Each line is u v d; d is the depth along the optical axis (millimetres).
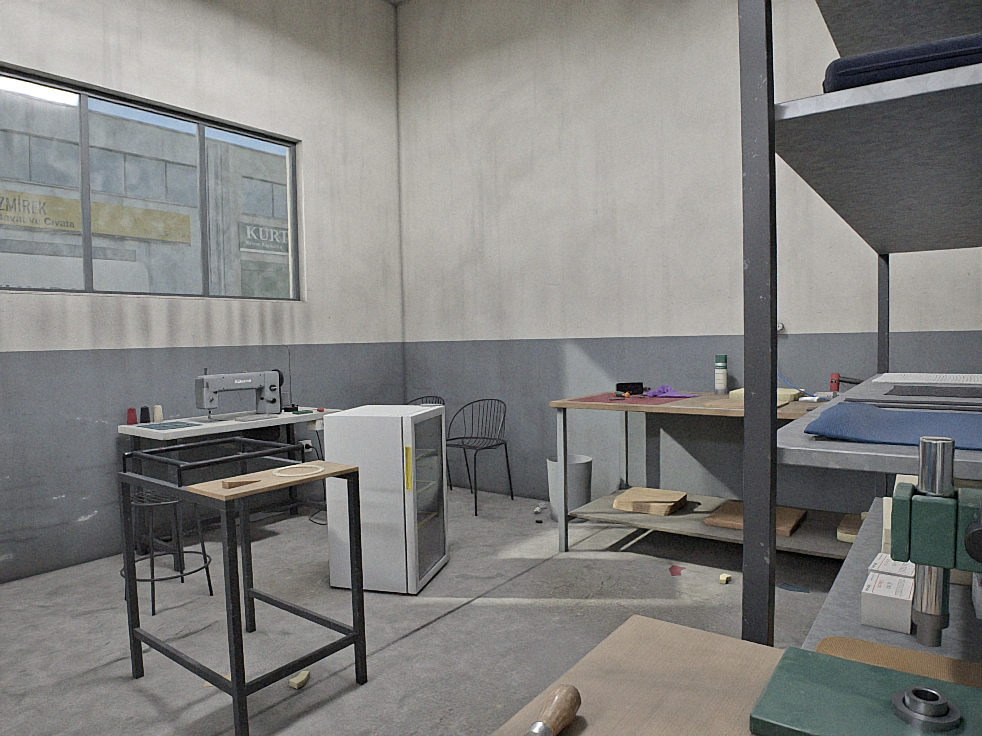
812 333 3569
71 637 2559
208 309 4065
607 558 3440
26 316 3238
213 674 1912
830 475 3549
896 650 1104
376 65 5191
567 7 4378
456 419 5188
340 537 3054
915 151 944
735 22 3714
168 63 3811
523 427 4797
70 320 3411
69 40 3359
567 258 4494
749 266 810
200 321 4023
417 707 2055
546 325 4628
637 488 3859
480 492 5018
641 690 617
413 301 5404
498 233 4838
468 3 4890
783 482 3705
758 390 812
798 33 3512
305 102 4636
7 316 3168
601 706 591
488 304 4931
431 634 2583
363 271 5122
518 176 4702
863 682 577
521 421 4805
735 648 694
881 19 1317
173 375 3886
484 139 4869
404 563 2976
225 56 4114
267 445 2398
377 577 3016
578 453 4525
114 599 2962
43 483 3310
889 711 529
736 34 3715
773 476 820
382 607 2859
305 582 3174
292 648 2474
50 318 3331
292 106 4547
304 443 4629
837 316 3486
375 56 5180
